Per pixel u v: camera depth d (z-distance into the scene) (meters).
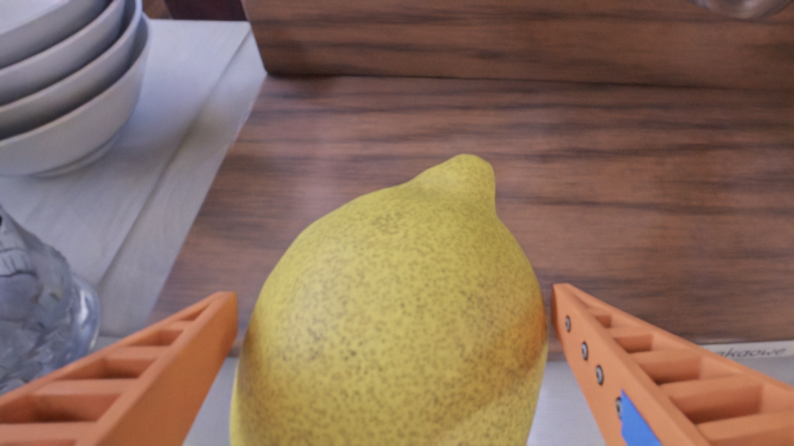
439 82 0.336
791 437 0.070
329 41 0.313
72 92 0.228
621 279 0.241
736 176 0.295
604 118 0.323
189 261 0.227
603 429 0.093
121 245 0.246
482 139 0.301
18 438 0.058
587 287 0.236
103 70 0.240
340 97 0.318
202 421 0.194
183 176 0.282
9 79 0.203
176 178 0.280
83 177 0.275
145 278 0.235
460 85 0.335
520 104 0.326
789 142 0.320
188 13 0.421
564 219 0.264
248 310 0.214
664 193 0.282
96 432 0.060
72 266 0.235
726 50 0.331
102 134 0.260
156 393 0.073
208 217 0.246
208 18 0.425
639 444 0.078
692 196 0.281
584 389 0.104
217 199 0.254
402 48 0.320
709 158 0.304
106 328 0.216
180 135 0.304
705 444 0.065
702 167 0.298
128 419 0.065
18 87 0.210
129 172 0.280
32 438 0.058
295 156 0.280
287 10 0.296
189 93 0.332
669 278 0.243
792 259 0.255
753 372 0.084
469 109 0.319
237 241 0.238
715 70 0.342
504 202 0.269
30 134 0.218
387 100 0.319
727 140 0.317
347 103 0.314
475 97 0.327
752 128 0.327
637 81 0.346
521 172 0.285
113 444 0.061
